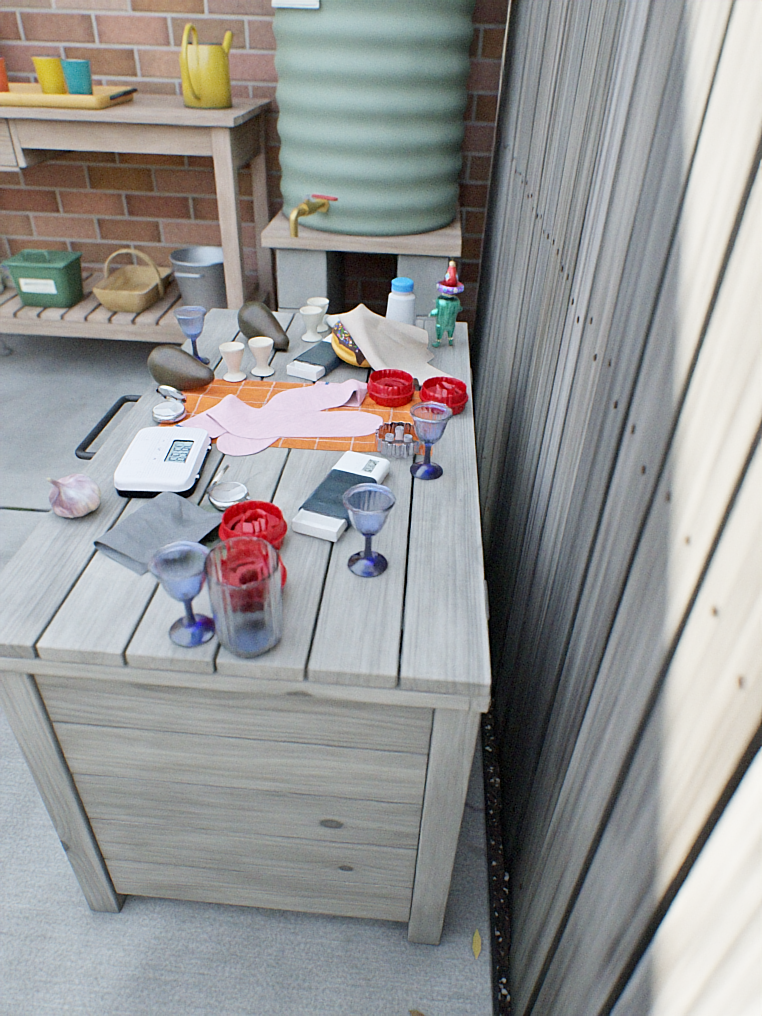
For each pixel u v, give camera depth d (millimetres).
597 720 636
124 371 2458
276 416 1030
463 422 1044
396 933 982
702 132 497
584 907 636
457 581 751
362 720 708
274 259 2544
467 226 2424
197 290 2218
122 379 2405
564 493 849
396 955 959
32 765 793
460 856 1075
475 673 646
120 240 2550
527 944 863
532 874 888
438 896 890
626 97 686
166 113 1860
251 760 763
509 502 1318
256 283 2538
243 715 719
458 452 972
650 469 544
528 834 933
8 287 2427
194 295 2232
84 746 774
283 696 696
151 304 2306
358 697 664
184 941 966
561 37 1104
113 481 889
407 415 1054
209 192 2428
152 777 798
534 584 1007
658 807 477
